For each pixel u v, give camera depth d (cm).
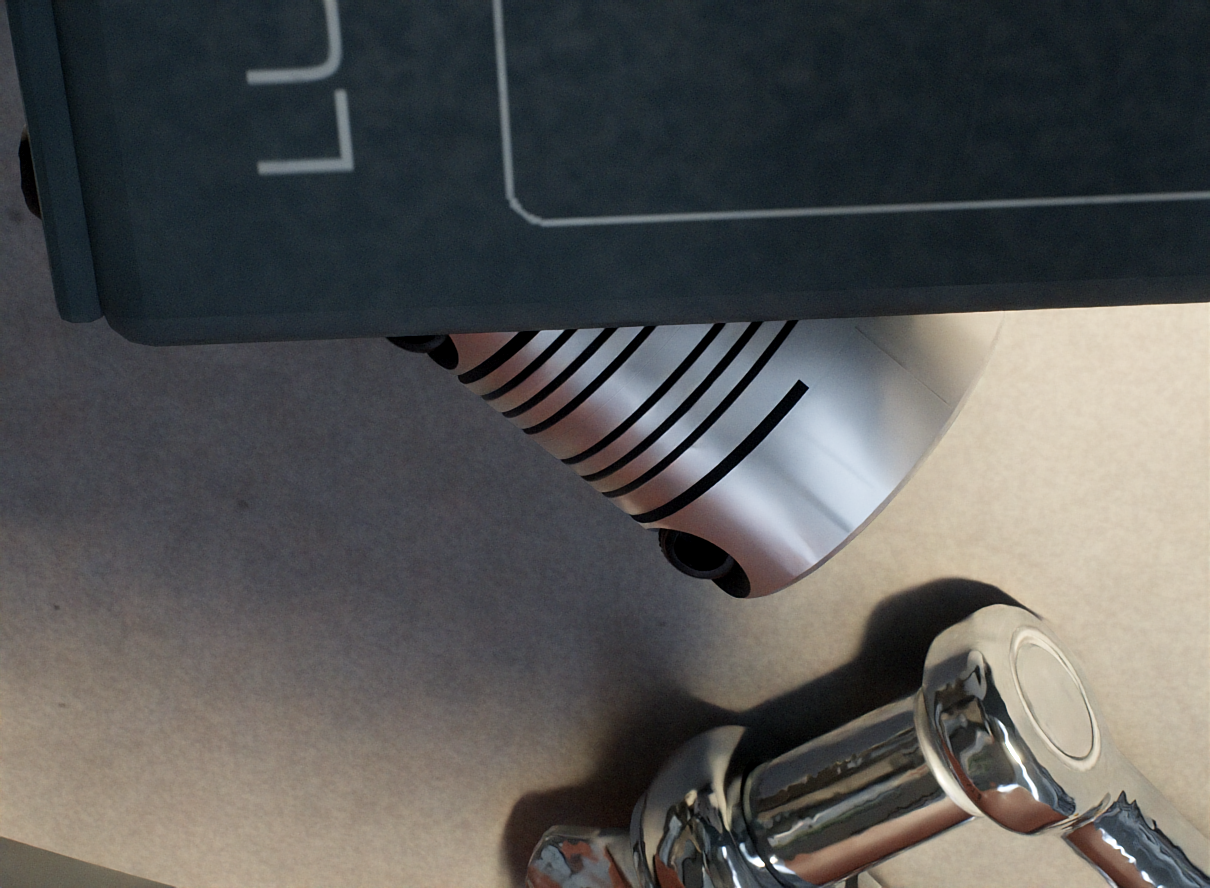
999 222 13.9
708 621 25.2
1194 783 25.1
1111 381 23.1
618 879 25.6
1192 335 22.7
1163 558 23.9
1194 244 14.0
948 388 20.4
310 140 13.7
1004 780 22.8
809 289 14.1
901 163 13.8
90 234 14.1
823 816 24.0
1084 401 23.2
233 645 26.4
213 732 27.1
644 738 26.1
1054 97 13.6
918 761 23.5
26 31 13.5
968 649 23.1
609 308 14.2
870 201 13.9
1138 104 13.6
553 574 25.2
